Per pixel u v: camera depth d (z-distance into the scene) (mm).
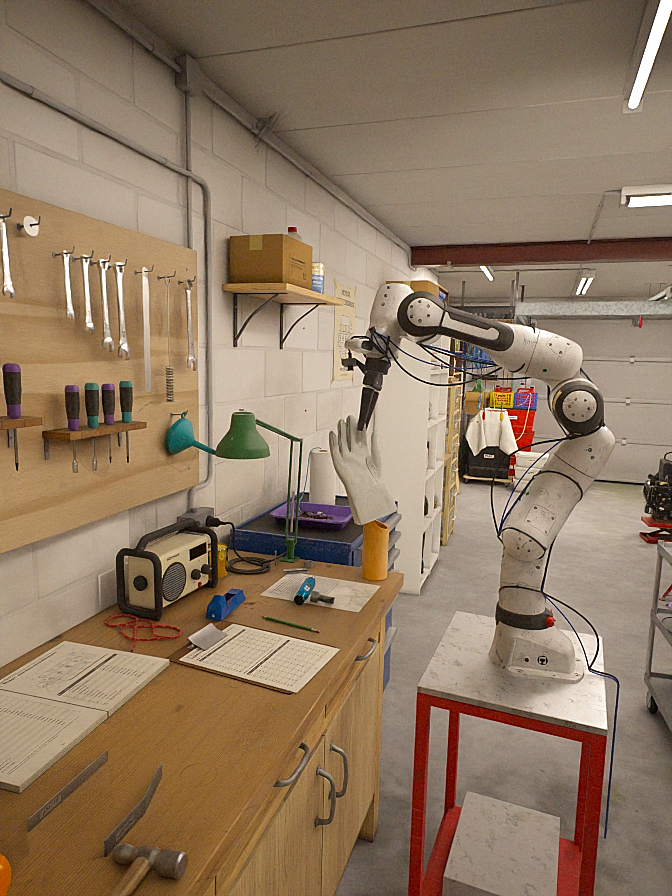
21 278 1268
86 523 1500
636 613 3972
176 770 1018
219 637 1476
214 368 2101
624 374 8030
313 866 1451
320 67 1852
